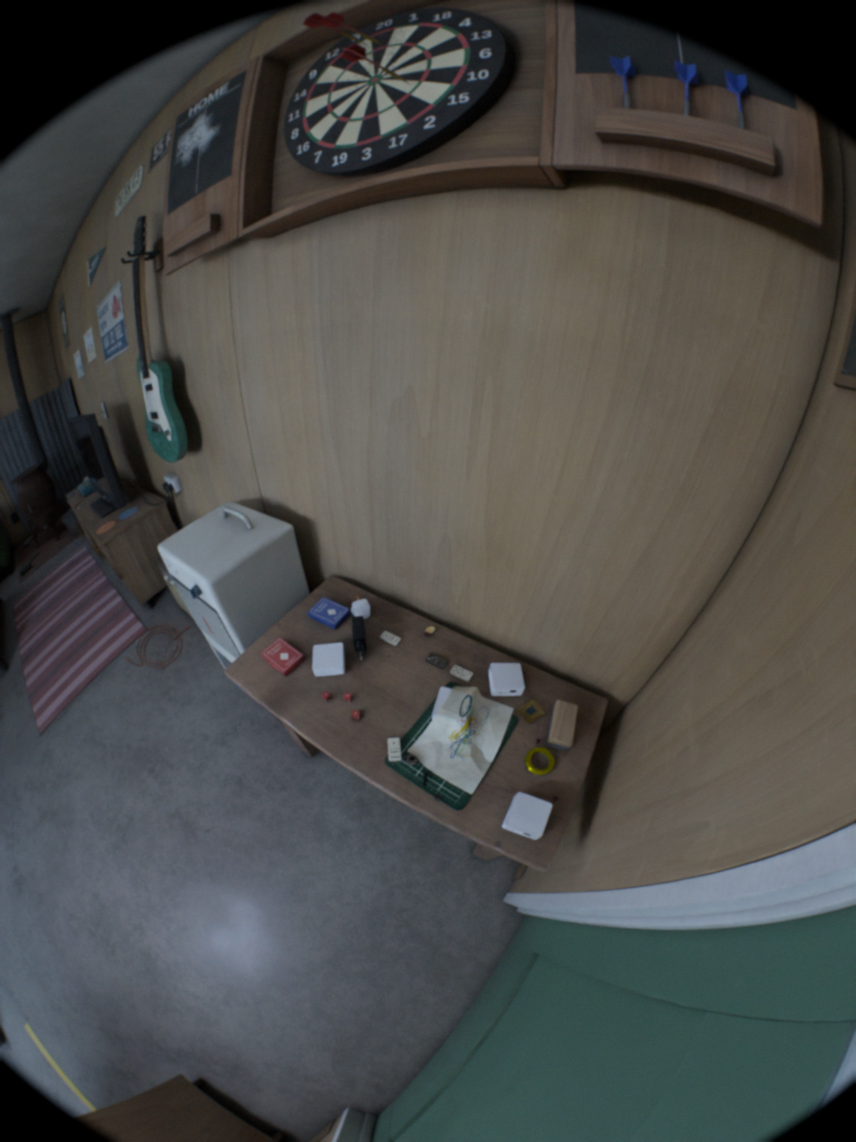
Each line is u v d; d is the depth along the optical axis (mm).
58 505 2012
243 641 868
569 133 115
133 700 1155
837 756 130
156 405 818
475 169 200
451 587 836
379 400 605
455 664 809
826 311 145
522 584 723
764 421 305
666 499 464
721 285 221
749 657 323
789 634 252
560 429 487
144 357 689
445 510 704
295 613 892
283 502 964
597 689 796
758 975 100
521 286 360
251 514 911
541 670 808
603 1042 178
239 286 525
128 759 970
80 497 1509
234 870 791
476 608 838
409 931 734
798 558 264
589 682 796
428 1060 413
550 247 299
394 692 746
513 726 699
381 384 580
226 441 922
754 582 365
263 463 898
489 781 616
